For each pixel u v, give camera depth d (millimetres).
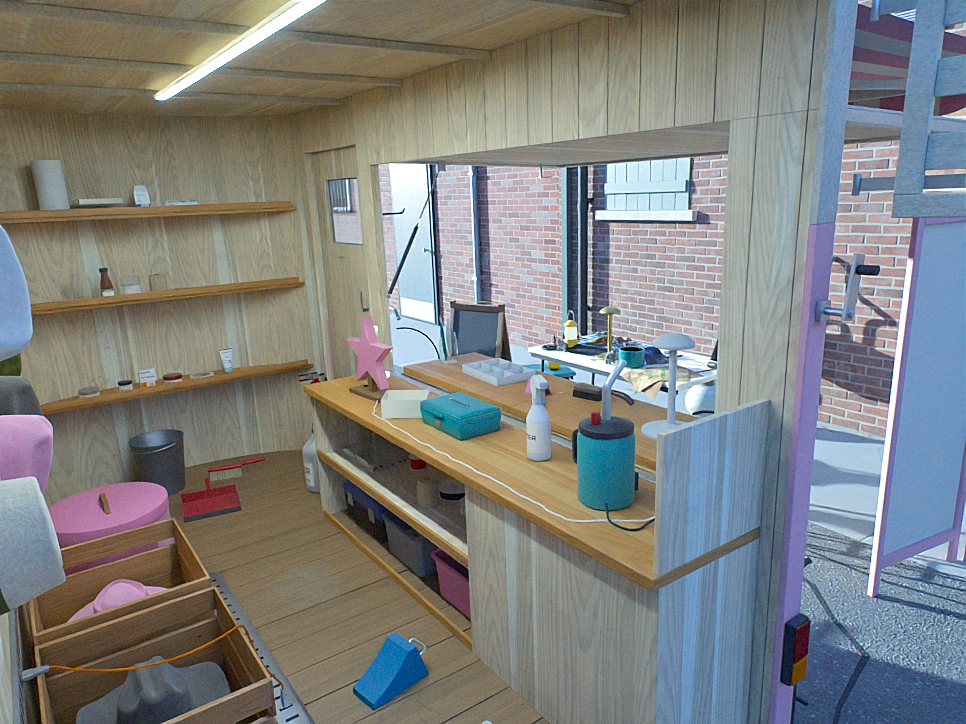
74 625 1829
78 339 3210
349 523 2940
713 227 5422
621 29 1625
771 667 1601
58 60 1892
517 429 2237
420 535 2679
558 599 1668
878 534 2818
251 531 2908
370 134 2741
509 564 1823
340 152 3093
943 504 3017
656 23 1543
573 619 1632
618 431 1605
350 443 3022
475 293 8201
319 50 1943
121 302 3096
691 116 1510
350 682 1982
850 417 4793
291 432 3807
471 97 2152
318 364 3660
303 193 3414
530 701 1861
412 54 2048
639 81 1609
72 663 1845
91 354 3262
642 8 1567
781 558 1508
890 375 4522
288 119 3355
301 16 1575
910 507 2904
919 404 2771
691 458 1353
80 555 2253
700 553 1434
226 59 1835
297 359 3696
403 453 2922
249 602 2397
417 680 1973
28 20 1535
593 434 1614
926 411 2804
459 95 2202
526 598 1785
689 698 1518
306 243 3491
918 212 1216
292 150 3391
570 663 1675
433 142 2376
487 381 2649
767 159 1384
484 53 2020
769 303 1436
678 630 1443
